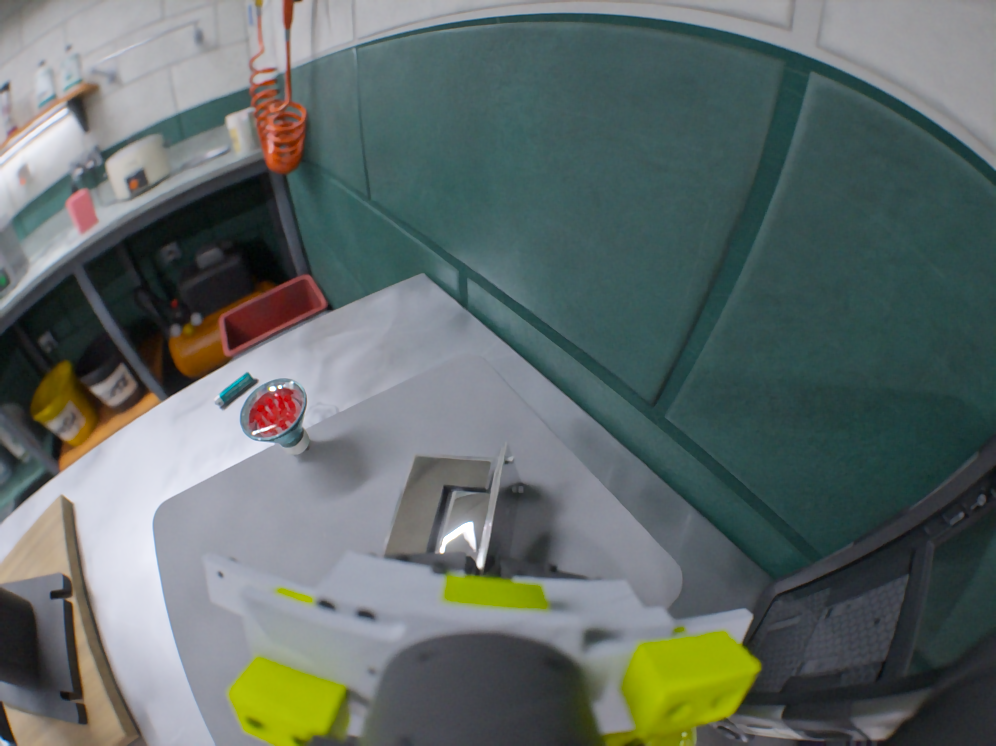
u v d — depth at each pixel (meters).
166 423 0.246
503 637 0.071
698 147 0.130
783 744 0.098
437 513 0.197
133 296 0.869
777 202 0.115
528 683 0.056
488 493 0.201
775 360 0.147
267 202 1.355
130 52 0.498
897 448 0.101
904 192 0.067
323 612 0.075
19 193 0.396
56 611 0.079
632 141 0.154
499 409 0.279
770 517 0.183
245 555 0.182
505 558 0.168
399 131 0.315
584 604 0.099
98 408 0.941
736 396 0.175
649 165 0.154
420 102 0.266
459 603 0.079
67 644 0.069
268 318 1.188
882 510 0.112
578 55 0.145
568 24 0.137
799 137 0.093
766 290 0.138
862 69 0.056
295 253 1.150
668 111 0.130
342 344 0.326
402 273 0.480
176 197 0.731
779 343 0.142
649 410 0.238
